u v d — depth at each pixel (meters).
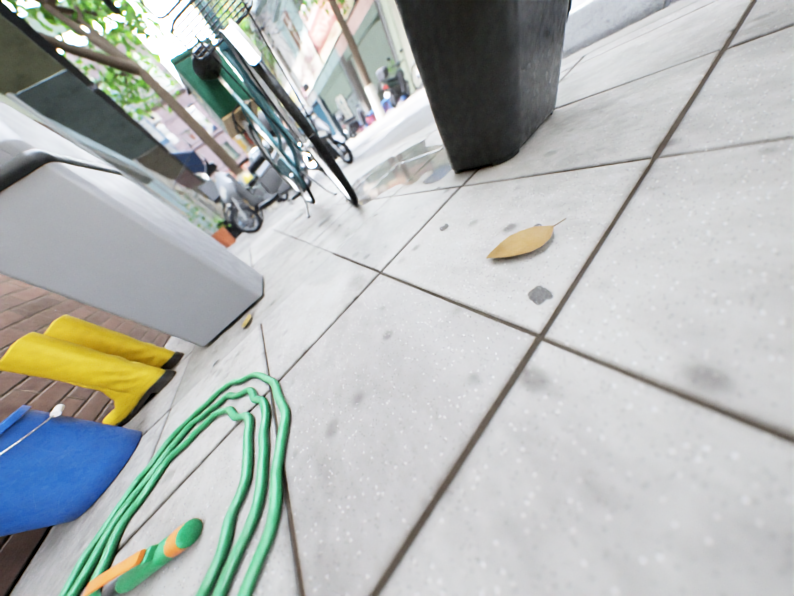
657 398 0.166
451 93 0.493
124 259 0.625
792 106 0.261
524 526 0.159
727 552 0.118
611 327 0.212
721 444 0.139
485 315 0.298
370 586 0.181
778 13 0.381
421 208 0.644
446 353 0.286
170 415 0.618
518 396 0.214
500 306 0.290
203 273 0.745
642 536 0.133
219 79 1.151
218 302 0.807
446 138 0.593
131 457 0.576
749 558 0.114
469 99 0.480
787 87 0.280
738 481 0.129
